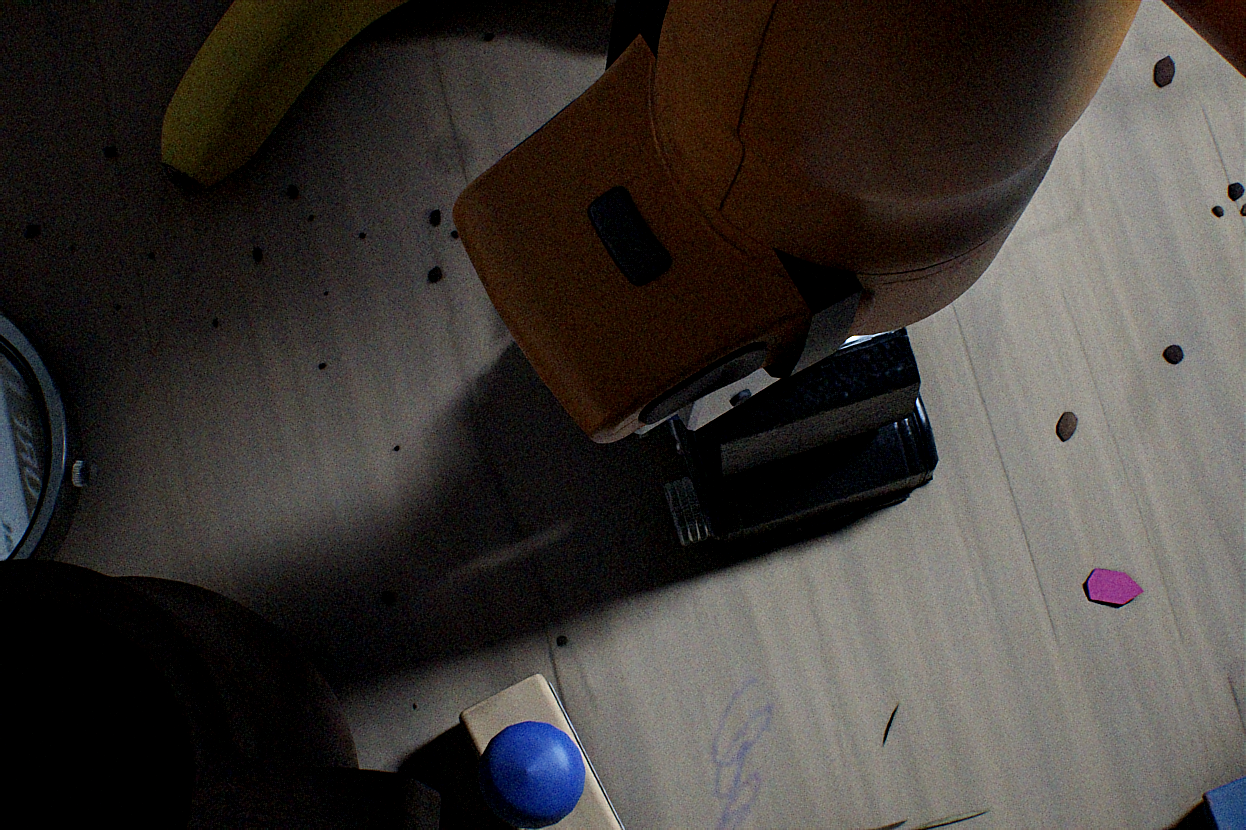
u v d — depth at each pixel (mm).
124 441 707
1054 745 665
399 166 725
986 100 359
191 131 698
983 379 695
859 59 352
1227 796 641
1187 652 670
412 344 709
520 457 698
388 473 699
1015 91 359
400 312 712
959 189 397
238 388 709
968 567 681
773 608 681
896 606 679
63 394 699
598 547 689
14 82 742
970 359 697
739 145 417
